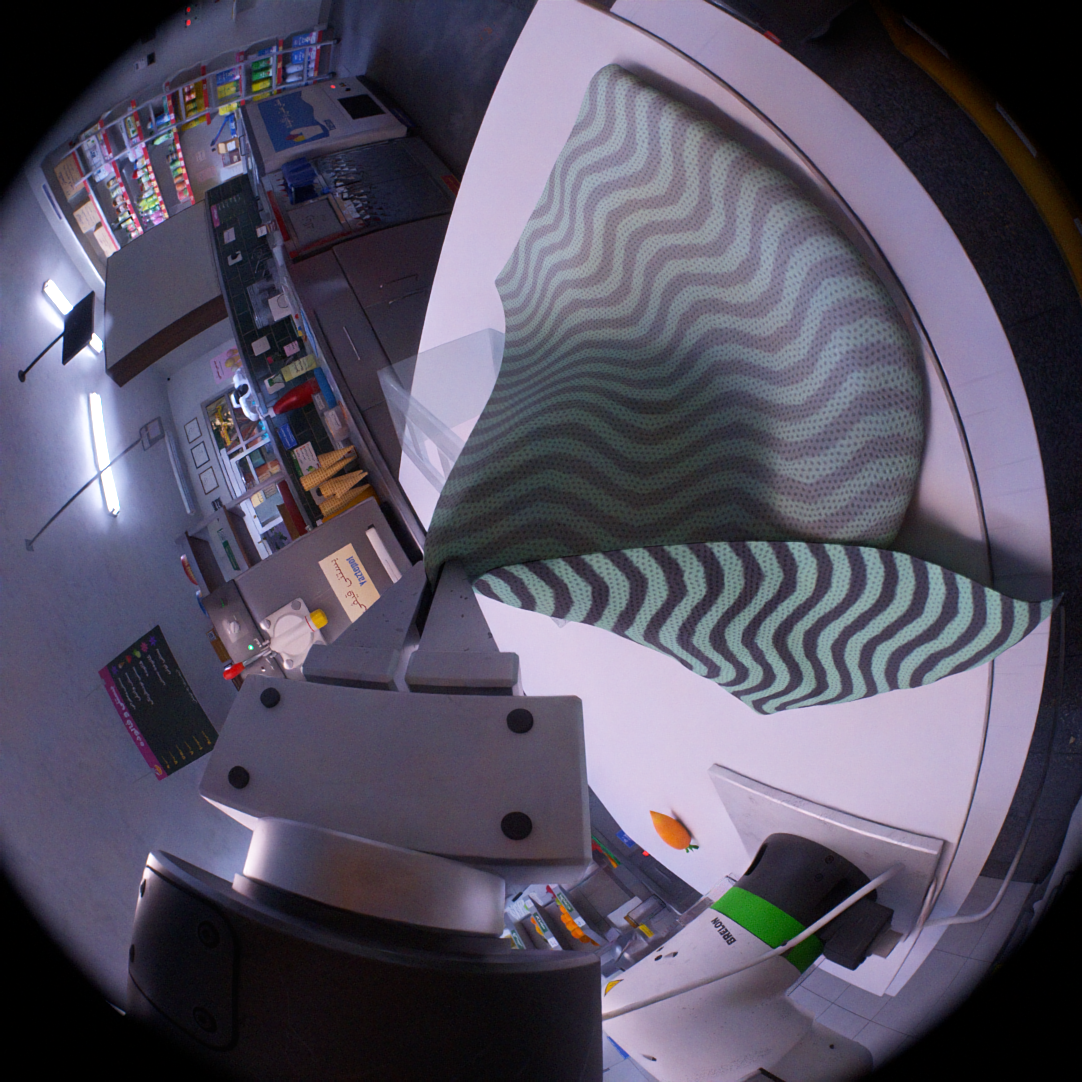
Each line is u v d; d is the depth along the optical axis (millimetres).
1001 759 81
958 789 106
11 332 657
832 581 126
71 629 1141
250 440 4692
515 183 185
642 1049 118
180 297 1463
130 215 1561
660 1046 114
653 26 64
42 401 1160
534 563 153
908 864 131
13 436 831
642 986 179
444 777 77
